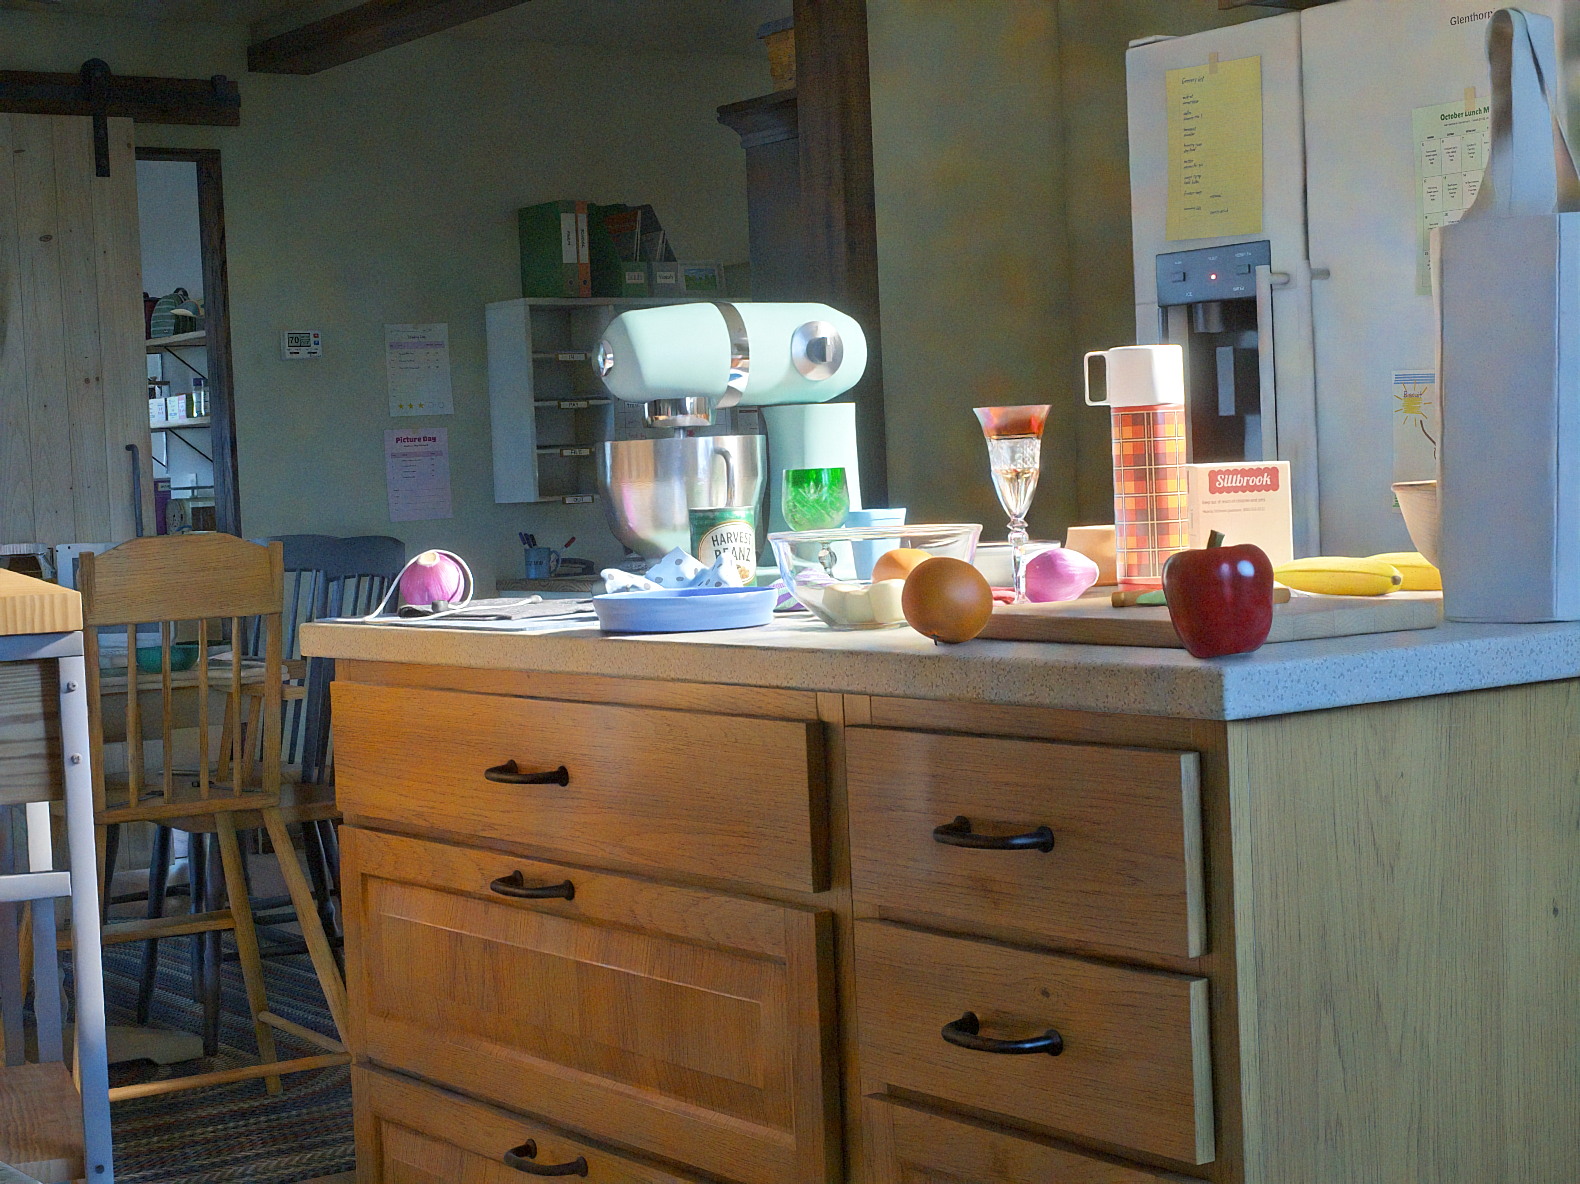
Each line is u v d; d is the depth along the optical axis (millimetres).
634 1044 2567
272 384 8001
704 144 8872
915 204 5703
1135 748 1979
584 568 8539
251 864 7780
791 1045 2350
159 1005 5652
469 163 8372
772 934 2363
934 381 5737
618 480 3099
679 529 3087
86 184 7579
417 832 2949
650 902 2525
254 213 7962
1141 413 2732
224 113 7884
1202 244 4433
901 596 2231
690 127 8840
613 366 3107
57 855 4951
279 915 5599
